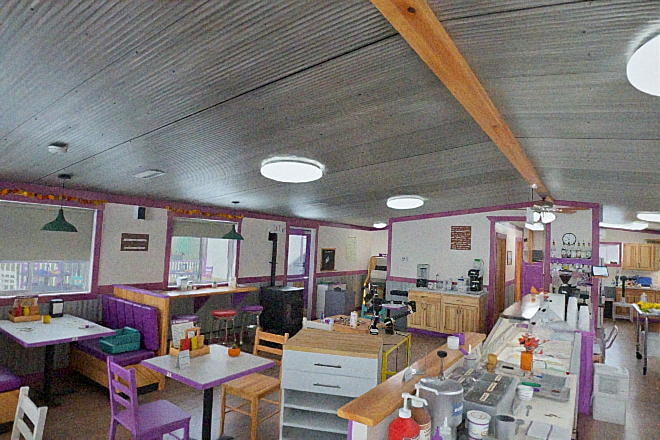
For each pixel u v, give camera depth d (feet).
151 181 14.556
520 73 6.914
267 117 9.085
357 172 14.777
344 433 9.957
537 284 35.312
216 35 5.766
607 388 13.126
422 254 28.192
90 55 6.031
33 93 7.151
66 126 8.895
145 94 7.515
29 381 13.794
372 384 9.842
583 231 22.776
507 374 8.806
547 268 23.631
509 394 6.760
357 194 19.336
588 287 22.389
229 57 6.385
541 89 7.468
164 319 14.381
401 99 8.412
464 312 24.272
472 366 7.904
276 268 25.270
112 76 6.771
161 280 18.463
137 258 17.457
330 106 8.638
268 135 10.239
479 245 26.053
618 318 34.800
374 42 6.190
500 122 9.402
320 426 10.149
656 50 4.916
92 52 5.965
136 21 5.297
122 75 6.771
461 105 8.855
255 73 7.010
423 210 26.284
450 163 14.101
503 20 5.314
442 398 5.519
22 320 13.043
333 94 8.003
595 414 13.242
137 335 14.012
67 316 14.439
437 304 25.261
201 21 5.438
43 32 5.347
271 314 22.753
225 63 6.573
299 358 10.234
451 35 5.948
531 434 5.847
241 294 21.758
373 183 16.877
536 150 12.292
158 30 5.538
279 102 8.251
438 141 11.472
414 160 13.439
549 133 10.250
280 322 22.335
